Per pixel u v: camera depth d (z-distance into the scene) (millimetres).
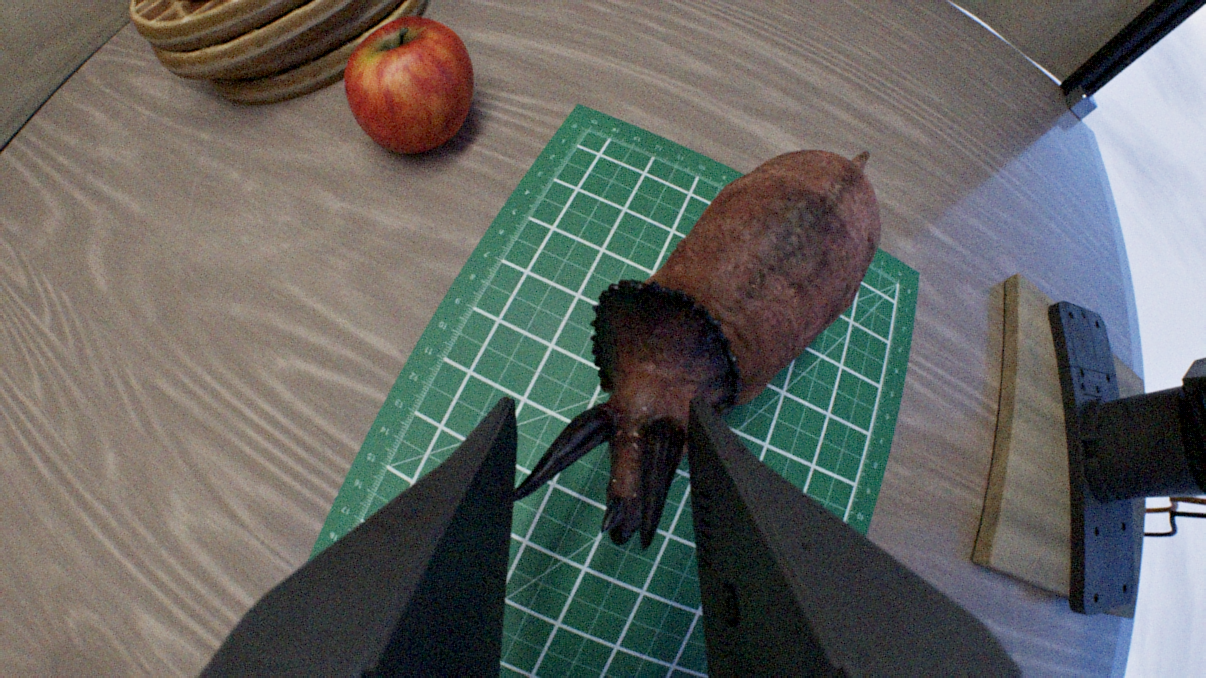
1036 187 273
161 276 172
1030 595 169
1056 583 158
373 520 56
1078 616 166
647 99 235
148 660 116
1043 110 324
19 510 120
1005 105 306
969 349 210
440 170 206
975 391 203
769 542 54
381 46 161
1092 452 169
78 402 144
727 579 69
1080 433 177
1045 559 162
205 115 206
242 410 160
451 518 59
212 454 152
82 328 156
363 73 153
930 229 233
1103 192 300
